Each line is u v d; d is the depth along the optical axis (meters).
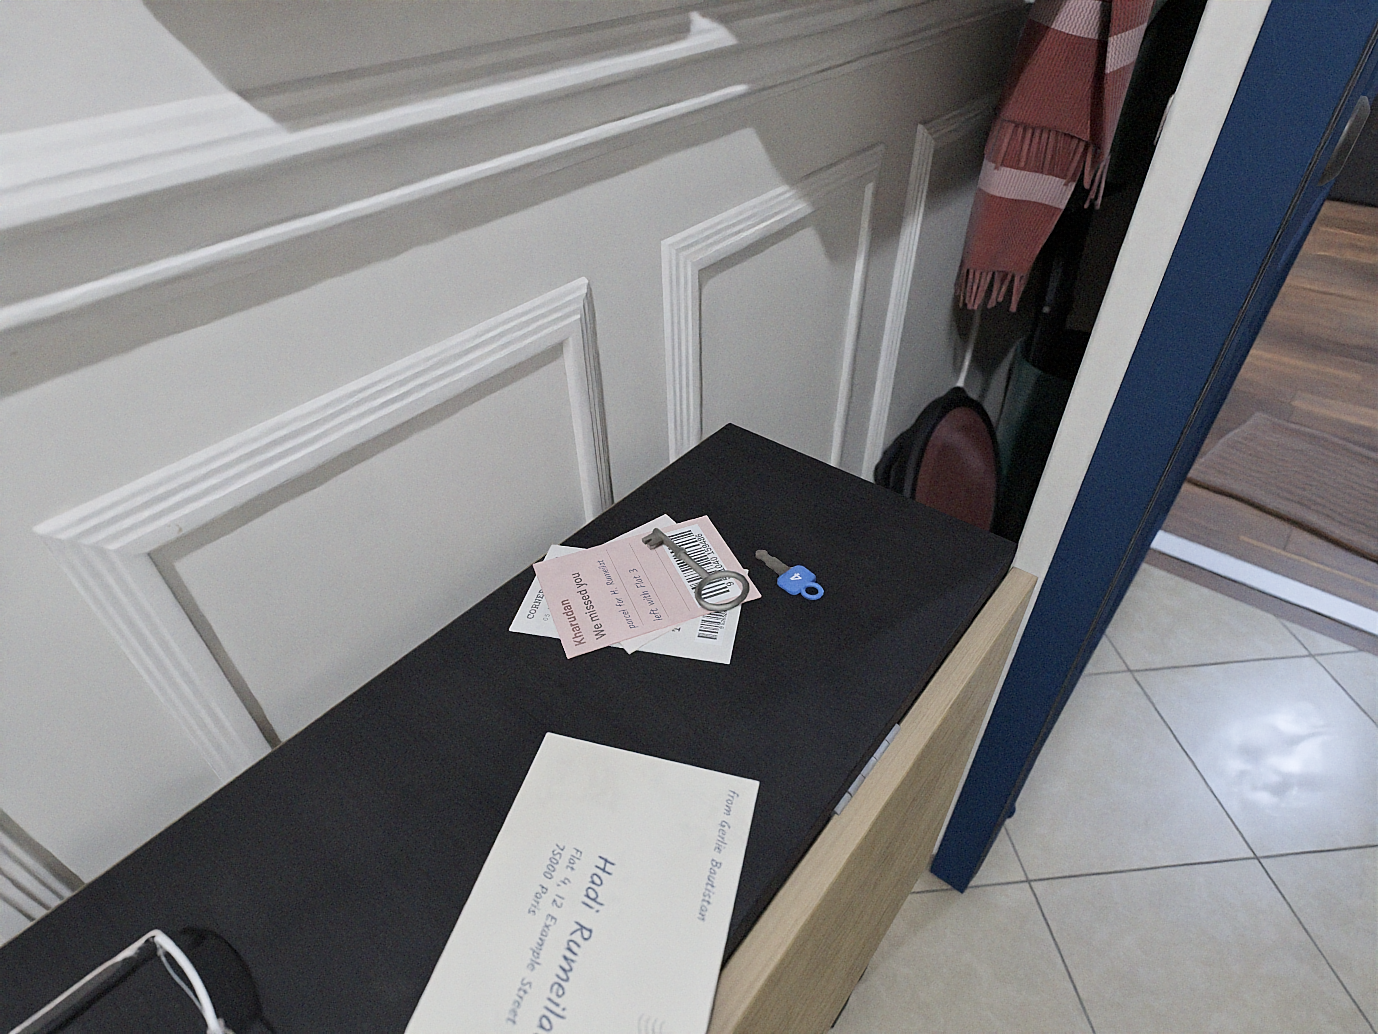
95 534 0.329
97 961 0.327
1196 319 0.522
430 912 0.339
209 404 0.352
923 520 0.533
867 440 1.022
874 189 0.733
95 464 0.326
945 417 1.094
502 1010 0.306
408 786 0.387
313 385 0.387
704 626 0.462
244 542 0.386
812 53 0.579
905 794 0.435
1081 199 1.030
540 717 0.416
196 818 0.377
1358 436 1.861
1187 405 0.553
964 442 1.134
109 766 0.385
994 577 0.489
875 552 0.509
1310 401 1.986
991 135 0.831
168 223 0.303
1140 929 1.019
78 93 0.274
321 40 0.327
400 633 0.495
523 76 0.387
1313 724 1.251
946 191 0.882
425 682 0.437
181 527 0.352
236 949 0.329
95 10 0.269
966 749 0.605
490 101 0.374
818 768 0.388
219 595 0.387
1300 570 1.520
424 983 0.317
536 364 0.493
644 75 0.448
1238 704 1.284
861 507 0.546
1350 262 2.648
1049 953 1.000
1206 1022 0.935
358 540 0.440
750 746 0.399
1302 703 1.282
